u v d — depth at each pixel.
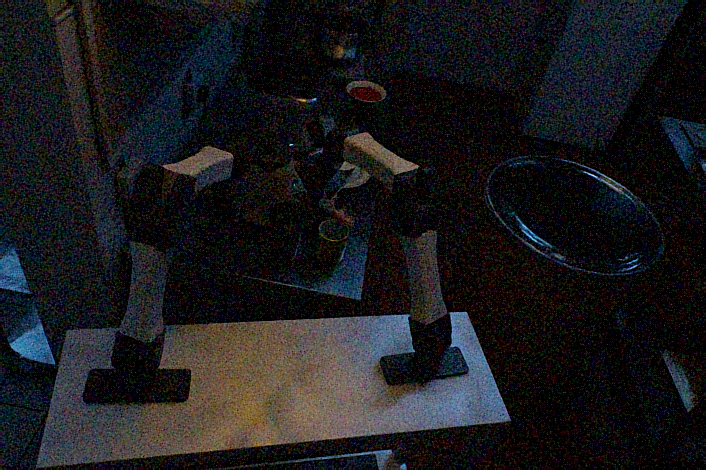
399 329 1.340
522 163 1.960
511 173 1.889
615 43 3.333
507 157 3.651
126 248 1.376
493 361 1.943
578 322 1.738
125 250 1.371
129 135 1.245
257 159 1.363
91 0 1.003
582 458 2.143
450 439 2.116
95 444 1.032
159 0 1.011
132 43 1.202
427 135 3.697
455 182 3.353
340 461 1.731
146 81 1.317
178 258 1.378
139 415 1.085
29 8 0.893
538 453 2.130
